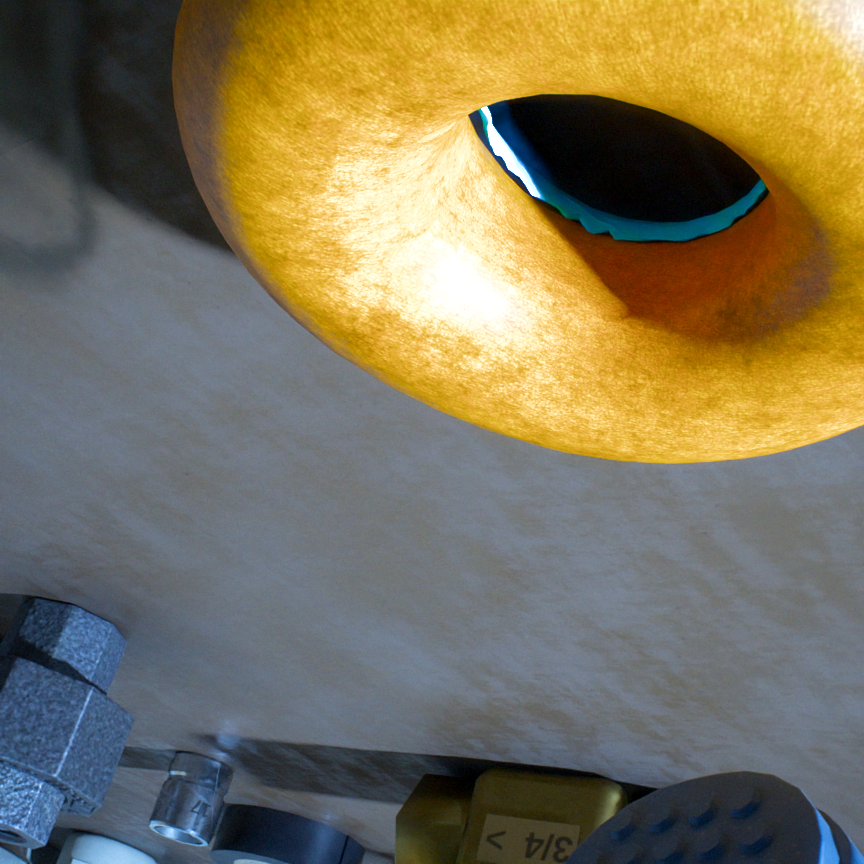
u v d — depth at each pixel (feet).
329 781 1.512
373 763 1.404
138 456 0.916
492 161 0.507
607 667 1.015
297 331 0.728
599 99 0.526
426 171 0.448
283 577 1.032
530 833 1.220
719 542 0.804
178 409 0.842
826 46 0.331
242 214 0.454
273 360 0.761
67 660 1.193
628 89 0.361
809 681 0.940
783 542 0.784
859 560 0.779
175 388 0.819
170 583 1.108
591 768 1.229
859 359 0.444
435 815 1.280
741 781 0.359
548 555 0.880
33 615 1.213
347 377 0.755
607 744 1.162
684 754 1.133
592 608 0.932
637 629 0.942
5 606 1.278
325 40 0.370
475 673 1.100
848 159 0.358
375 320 0.492
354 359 0.523
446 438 0.784
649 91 0.358
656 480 0.762
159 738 1.549
